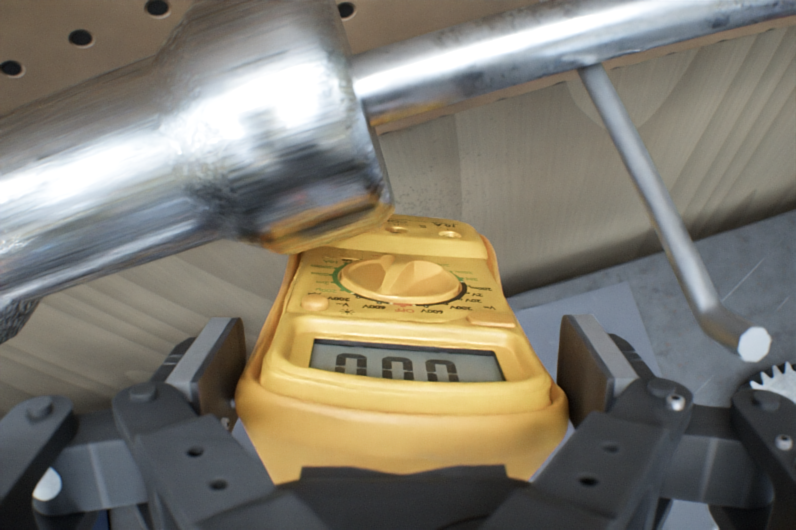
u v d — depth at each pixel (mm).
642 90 326
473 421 130
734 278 506
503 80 128
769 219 519
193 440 89
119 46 181
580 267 579
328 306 171
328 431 129
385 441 128
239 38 106
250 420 134
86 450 104
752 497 105
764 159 453
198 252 370
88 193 116
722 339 102
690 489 108
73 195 115
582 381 136
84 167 114
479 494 87
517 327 168
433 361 157
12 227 117
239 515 70
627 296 513
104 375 528
